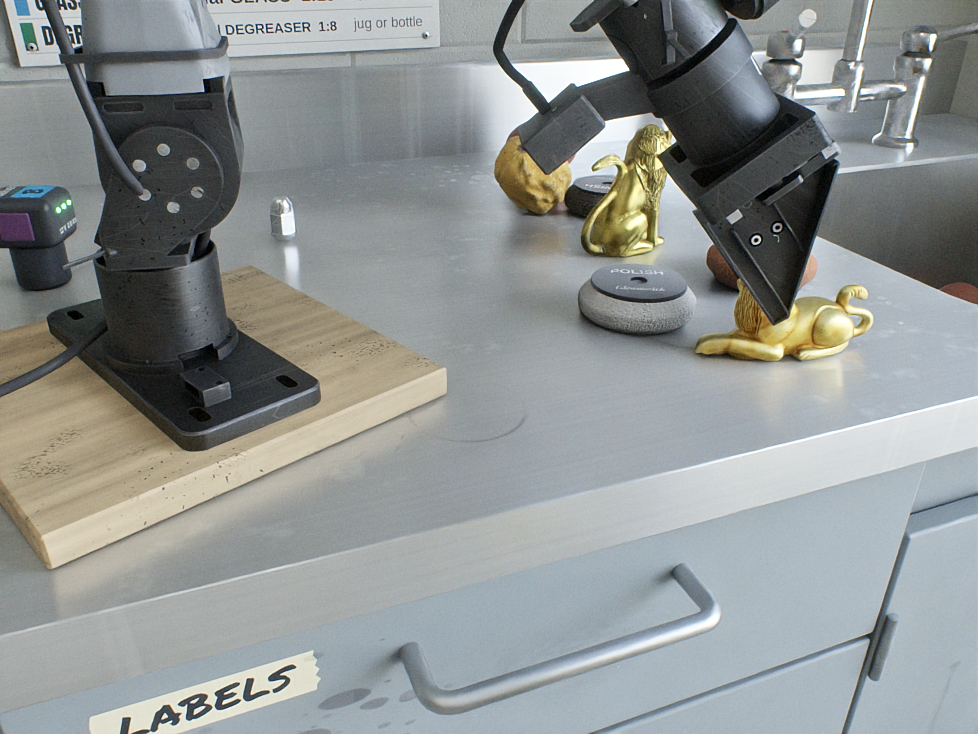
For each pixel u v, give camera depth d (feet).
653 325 1.760
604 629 1.533
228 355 1.481
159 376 1.409
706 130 1.450
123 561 1.135
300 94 2.879
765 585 1.667
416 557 1.215
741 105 1.423
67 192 1.945
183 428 1.265
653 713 1.735
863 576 1.792
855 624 1.867
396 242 2.295
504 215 2.524
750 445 1.413
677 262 2.187
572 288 2.019
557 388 1.579
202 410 1.319
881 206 3.226
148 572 1.117
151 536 1.182
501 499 1.270
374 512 1.237
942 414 1.556
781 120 1.453
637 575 1.501
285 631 1.185
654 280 1.851
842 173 3.084
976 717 2.343
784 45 2.960
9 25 2.539
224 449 1.275
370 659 1.338
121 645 1.087
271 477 1.312
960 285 3.435
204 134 1.271
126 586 1.093
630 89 1.455
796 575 1.693
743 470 1.409
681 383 1.603
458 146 3.182
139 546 1.163
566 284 2.041
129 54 1.186
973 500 1.910
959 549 1.896
